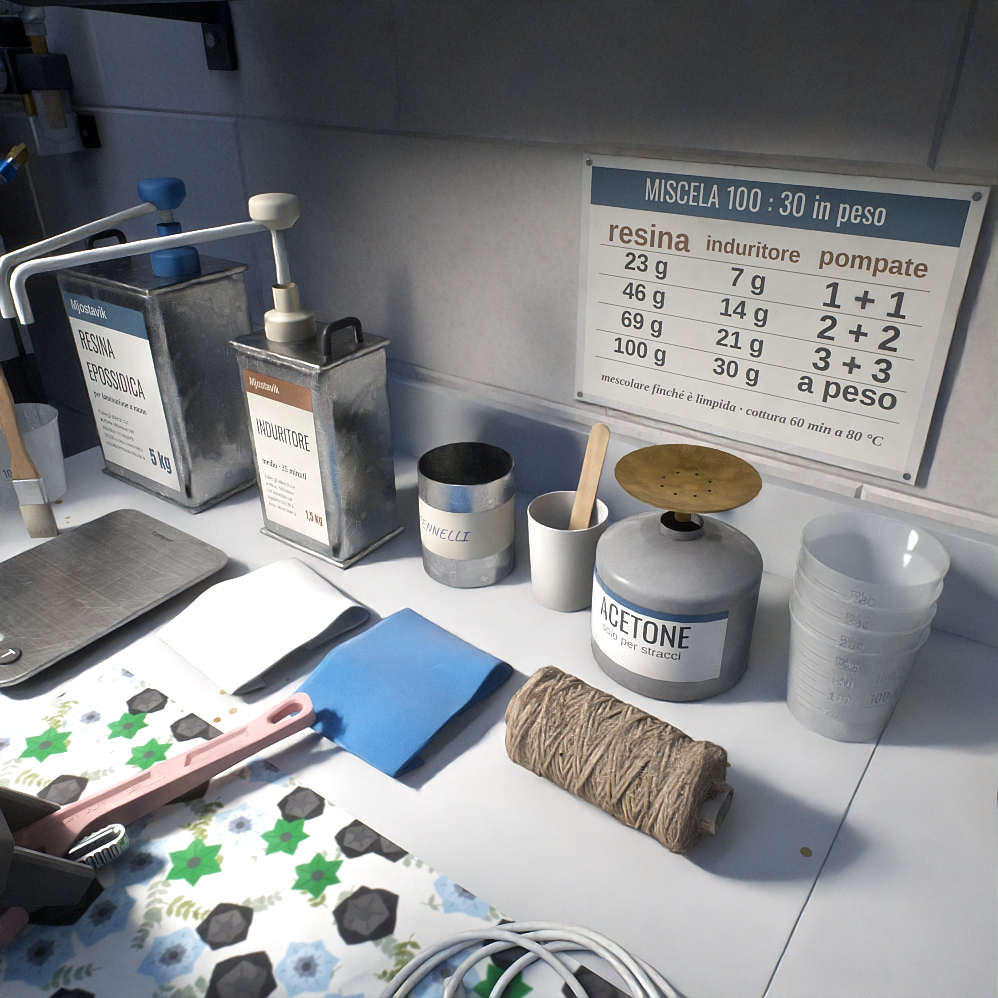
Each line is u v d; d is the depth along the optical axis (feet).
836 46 1.990
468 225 2.807
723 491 1.996
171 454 2.842
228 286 2.772
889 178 2.013
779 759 1.934
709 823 1.626
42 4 2.358
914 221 2.015
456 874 1.681
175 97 3.391
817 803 1.825
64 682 2.182
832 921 1.587
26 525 2.764
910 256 2.050
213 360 2.805
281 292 2.433
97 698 2.125
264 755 1.959
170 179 2.594
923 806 1.816
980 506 2.213
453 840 1.751
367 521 2.644
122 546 2.636
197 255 2.716
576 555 2.314
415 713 1.981
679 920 1.591
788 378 2.349
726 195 2.248
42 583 2.466
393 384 3.209
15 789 1.874
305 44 2.904
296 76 2.983
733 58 2.130
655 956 1.531
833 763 1.923
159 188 2.551
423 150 2.792
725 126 2.206
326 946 1.550
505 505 2.452
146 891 1.651
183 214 3.657
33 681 2.186
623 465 2.068
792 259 2.215
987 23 1.809
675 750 1.663
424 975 1.492
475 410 3.017
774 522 2.500
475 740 1.994
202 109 3.327
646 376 2.609
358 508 2.592
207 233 2.260
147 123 3.555
